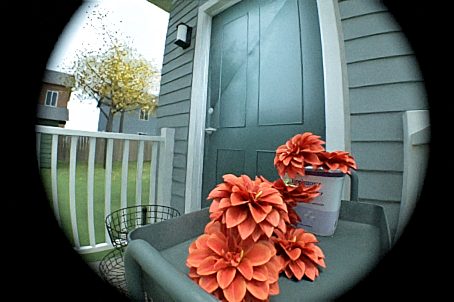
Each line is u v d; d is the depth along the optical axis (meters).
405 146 0.532
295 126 0.931
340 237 0.331
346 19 0.727
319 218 0.346
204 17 1.440
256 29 1.161
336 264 0.242
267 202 0.226
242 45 1.228
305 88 0.914
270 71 1.062
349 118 0.706
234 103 1.224
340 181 0.340
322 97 0.854
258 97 1.095
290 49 0.988
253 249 0.196
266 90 1.067
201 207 1.339
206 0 1.433
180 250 0.281
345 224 0.393
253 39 1.170
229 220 0.202
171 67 1.677
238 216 0.206
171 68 1.673
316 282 0.205
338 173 0.334
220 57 1.364
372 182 0.619
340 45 0.747
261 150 1.046
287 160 0.346
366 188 0.629
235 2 1.307
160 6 2.110
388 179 0.585
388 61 0.612
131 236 0.228
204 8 1.428
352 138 0.680
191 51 1.492
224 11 1.394
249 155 1.101
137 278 0.166
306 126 0.893
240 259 0.192
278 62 1.032
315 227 0.350
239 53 1.239
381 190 0.593
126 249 0.162
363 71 0.673
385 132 0.605
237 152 1.165
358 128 0.671
